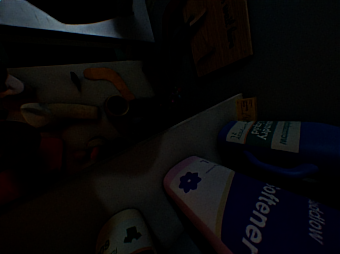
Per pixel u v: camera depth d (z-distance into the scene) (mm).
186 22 449
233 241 81
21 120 344
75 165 443
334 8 195
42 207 100
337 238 62
